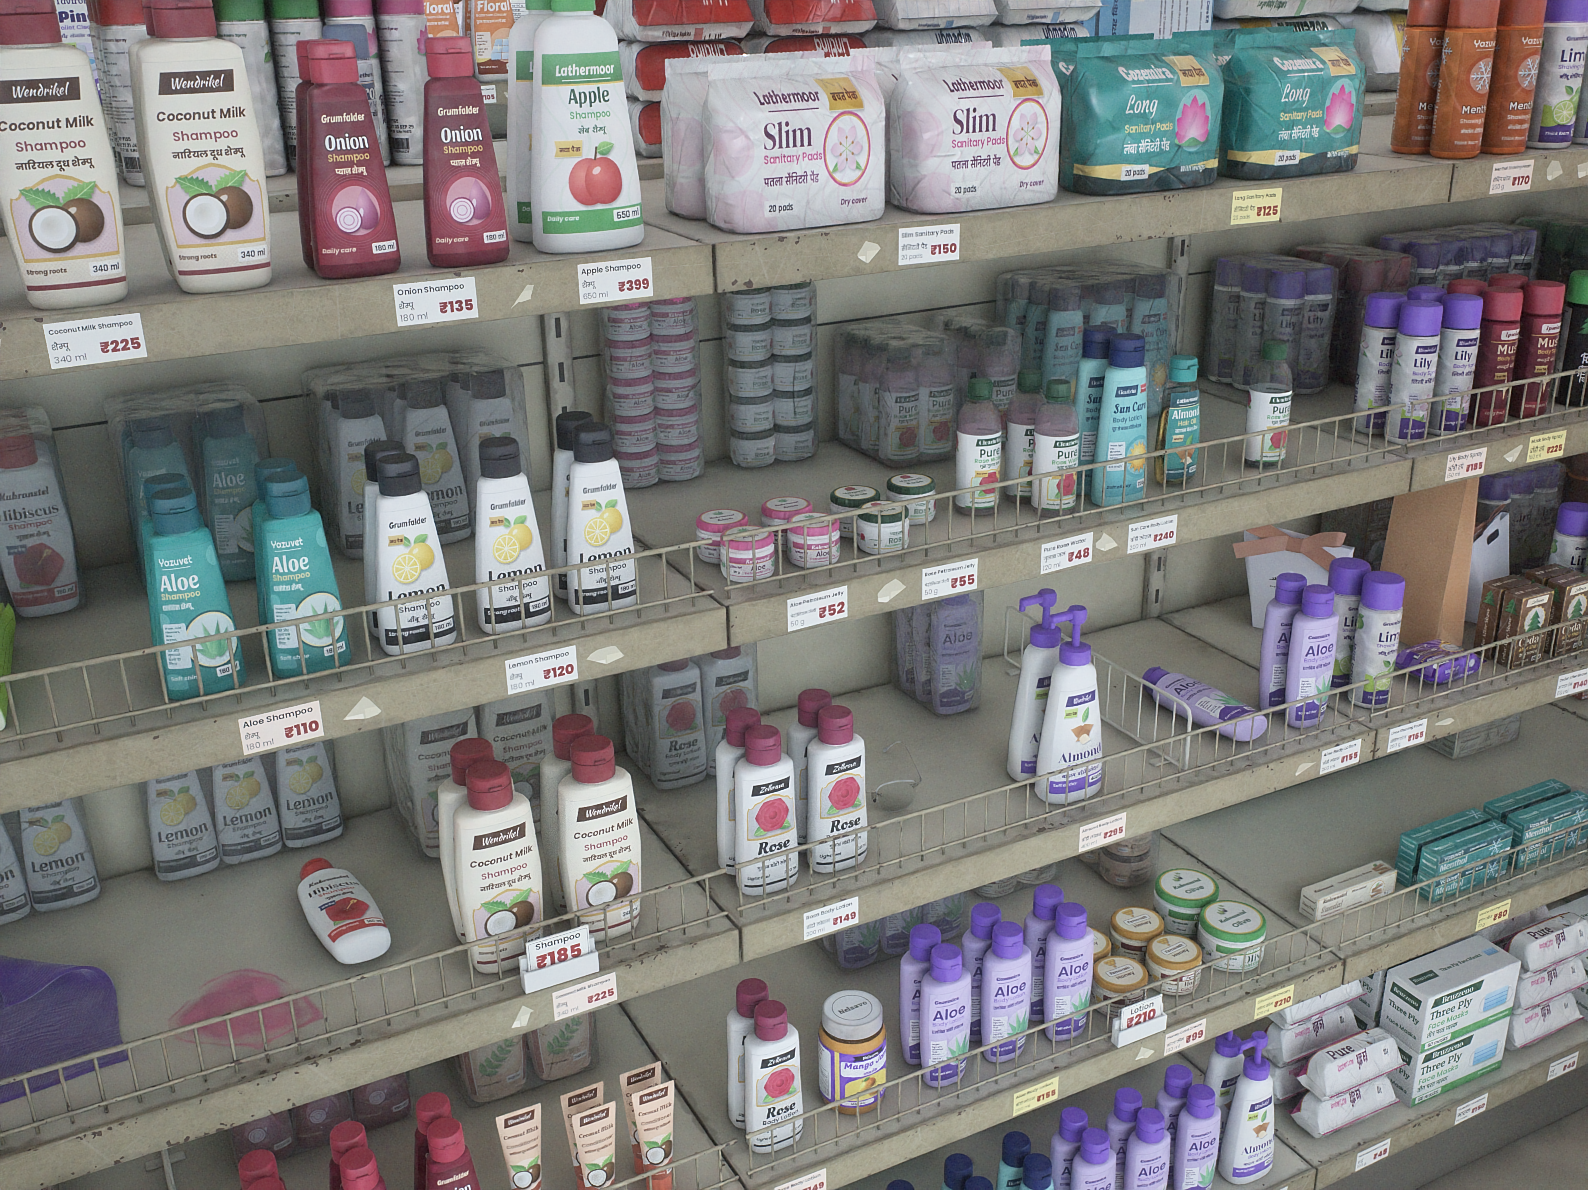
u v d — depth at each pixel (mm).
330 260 1204
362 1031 1439
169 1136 1356
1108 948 2024
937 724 1982
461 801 1492
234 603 1479
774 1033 1704
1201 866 2289
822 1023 1802
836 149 1371
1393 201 1658
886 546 1552
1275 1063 2296
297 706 1280
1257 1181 2185
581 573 1415
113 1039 1432
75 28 2701
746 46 1956
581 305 1279
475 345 1695
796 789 1675
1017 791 1821
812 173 1367
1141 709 2009
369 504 1351
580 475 1387
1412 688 2049
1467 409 1879
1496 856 2181
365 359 1646
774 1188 1717
